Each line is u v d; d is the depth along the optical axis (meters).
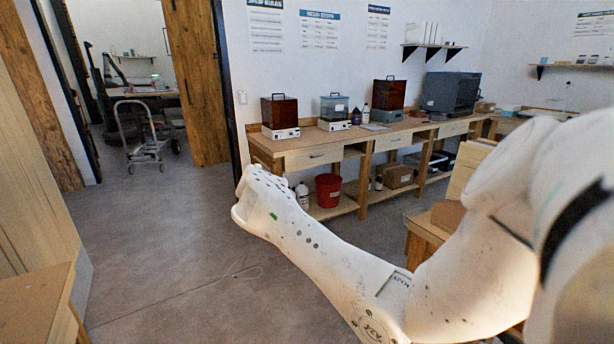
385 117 2.653
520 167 0.180
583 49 2.880
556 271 0.087
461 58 3.545
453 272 0.255
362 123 2.696
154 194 3.163
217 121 3.879
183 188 3.318
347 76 2.666
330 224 2.627
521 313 0.227
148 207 2.885
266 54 2.162
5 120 1.308
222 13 1.896
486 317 0.241
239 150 2.310
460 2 3.173
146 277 1.963
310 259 0.412
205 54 3.508
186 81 3.455
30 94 2.749
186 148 4.800
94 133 5.675
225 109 2.191
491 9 3.522
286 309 1.726
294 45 2.268
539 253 0.108
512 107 3.120
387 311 0.333
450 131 2.964
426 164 2.966
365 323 0.357
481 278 0.229
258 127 2.321
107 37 6.242
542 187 0.138
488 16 3.550
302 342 1.525
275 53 2.199
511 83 3.507
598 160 0.100
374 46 2.711
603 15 2.704
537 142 0.180
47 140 2.935
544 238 0.104
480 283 0.231
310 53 2.370
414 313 0.300
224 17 1.921
